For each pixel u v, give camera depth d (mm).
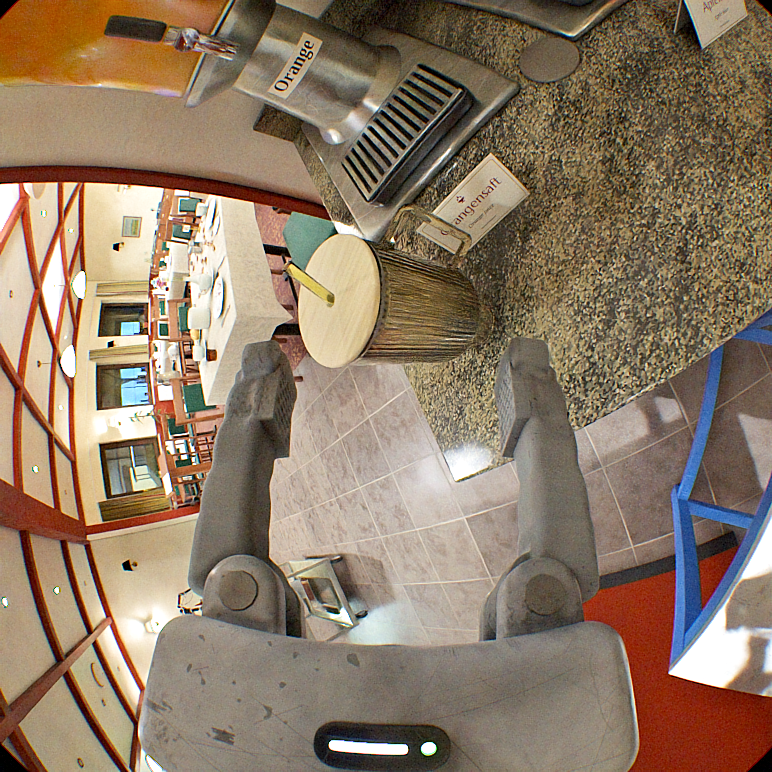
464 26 191
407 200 269
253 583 53
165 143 356
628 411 821
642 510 773
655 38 80
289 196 601
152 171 387
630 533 797
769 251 80
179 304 3444
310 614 2288
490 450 240
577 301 182
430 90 204
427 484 1462
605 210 157
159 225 5217
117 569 3627
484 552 1241
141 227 5328
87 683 1263
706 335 122
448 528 1383
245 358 110
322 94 250
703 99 79
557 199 180
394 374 1569
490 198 196
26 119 144
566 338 191
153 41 94
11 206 1303
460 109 198
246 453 86
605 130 141
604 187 154
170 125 332
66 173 269
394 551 1670
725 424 576
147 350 5812
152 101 275
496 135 203
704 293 119
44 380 2943
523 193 193
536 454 83
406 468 1556
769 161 61
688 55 69
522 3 132
